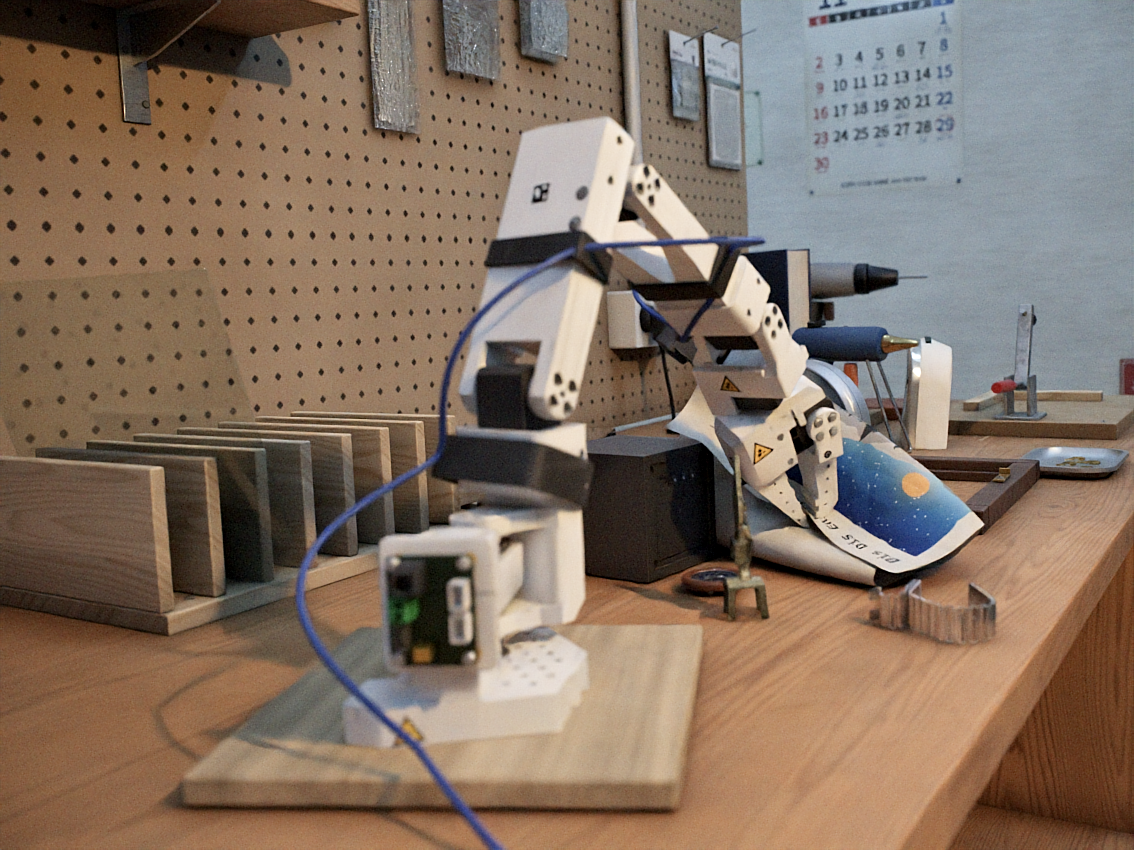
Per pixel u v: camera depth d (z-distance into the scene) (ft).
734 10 5.877
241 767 1.349
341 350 3.496
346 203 3.508
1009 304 8.675
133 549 2.081
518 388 1.585
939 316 8.958
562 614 1.617
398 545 1.379
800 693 1.641
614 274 4.877
